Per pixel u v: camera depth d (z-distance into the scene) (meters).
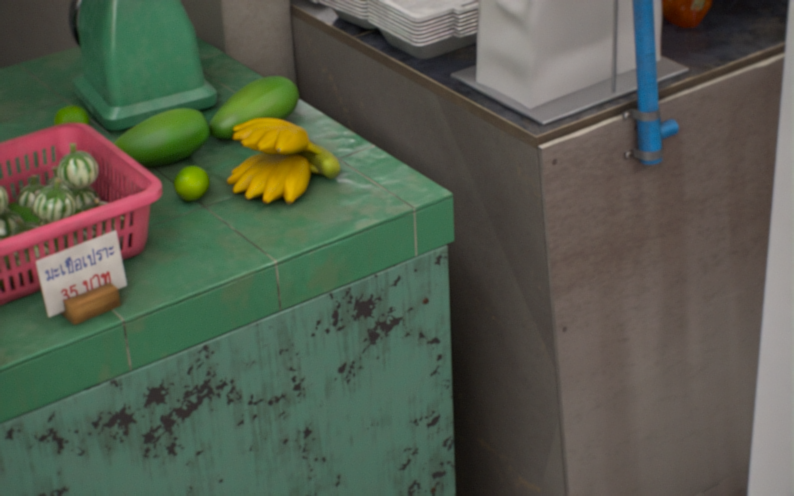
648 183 2.232
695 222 2.308
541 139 2.111
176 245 1.966
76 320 1.822
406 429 2.168
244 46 2.512
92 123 2.267
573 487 2.326
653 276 2.292
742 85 2.281
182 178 2.036
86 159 1.952
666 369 2.365
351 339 2.043
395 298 2.059
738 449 2.513
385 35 2.366
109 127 2.232
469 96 2.216
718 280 2.372
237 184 2.053
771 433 1.020
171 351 1.887
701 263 2.341
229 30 2.484
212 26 2.509
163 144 2.113
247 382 1.971
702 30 2.370
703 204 2.307
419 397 2.158
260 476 2.047
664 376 2.367
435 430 2.202
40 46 3.172
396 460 2.181
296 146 2.024
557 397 2.268
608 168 2.181
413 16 2.269
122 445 1.898
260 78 2.370
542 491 2.385
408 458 2.193
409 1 2.387
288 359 1.995
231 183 2.073
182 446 1.952
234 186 2.053
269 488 2.065
